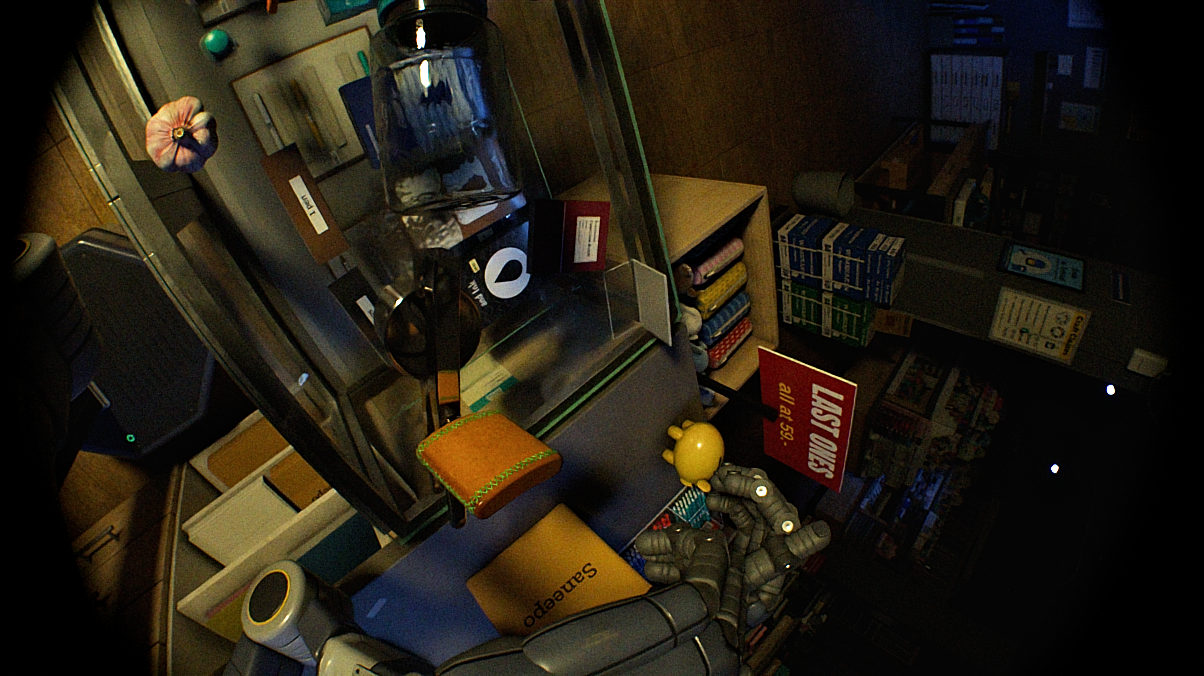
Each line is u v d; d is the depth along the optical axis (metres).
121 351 0.687
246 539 0.813
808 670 8.724
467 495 0.328
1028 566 4.314
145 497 0.811
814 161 2.759
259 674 0.290
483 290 0.744
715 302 1.249
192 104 0.264
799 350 3.389
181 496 0.812
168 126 0.255
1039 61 3.391
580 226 0.567
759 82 2.168
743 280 1.316
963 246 2.026
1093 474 3.433
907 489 4.705
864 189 2.629
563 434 0.673
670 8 1.667
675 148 1.910
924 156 4.616
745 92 2.115
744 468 0.269
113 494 0.864
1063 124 3.516
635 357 0.760
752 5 1.977
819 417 0.790
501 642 0.120
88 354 0.183
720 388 0.978
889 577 4.347
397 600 0.554
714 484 0.284
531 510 0.676
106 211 0.751
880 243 2.066
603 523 0.810
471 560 0.624
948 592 5.649
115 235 0.687
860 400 3.717
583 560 0.617
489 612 0.577
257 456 1.009
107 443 0.689
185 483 0.860
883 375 3.845
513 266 0.768
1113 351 1.408
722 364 1.417
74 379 0.171
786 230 2.401
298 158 0.524
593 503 0.772
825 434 0.801
